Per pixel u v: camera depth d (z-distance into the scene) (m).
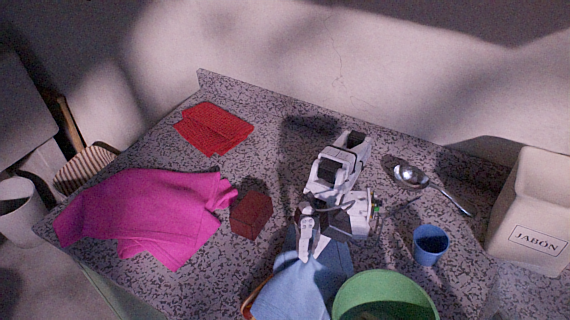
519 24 0.645
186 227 0.775
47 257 1.764
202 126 0.986
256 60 0.980
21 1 1.344
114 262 0.744
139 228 0.777
